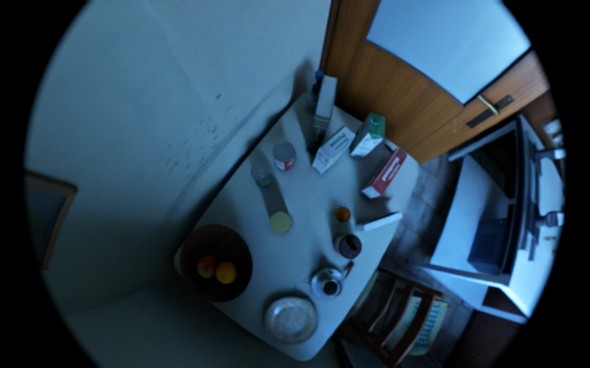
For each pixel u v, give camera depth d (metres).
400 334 0.754
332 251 0.606
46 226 0.133
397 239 1.347
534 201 0.526
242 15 0.290
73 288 0.209
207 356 0.448
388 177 0.574
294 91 0.778
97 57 0.130
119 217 0.303
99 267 0.283
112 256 0.319
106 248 0.292
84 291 0.244
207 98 0.373
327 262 0.595
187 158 0.433
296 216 0.637
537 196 0.520
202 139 0.446
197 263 0.555
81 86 0.130
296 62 0.617
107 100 0.178
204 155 0.494
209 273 0.506
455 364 0.835
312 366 0.700
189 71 0.284
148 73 0.215
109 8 0.102
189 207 0.572
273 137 0.720
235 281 0.547
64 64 0.093
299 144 0.715
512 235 0.515
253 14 0.309
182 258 0.515
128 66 0.179
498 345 0.604
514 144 1.193
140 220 0.374
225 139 0.545
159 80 0.241
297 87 0.777
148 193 0.362
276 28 0.401
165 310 0.518
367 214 0.646
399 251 1.319
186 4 0.187
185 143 0.395
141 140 0.276
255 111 0.602
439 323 0.760
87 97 0.146
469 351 0.817
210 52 0.295
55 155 0.132
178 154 0.394
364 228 0.554
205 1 0.207
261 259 0.591
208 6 0.219
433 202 1.444
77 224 0.202
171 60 0.237
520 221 0.499
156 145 0.317
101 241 0.272
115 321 0.311
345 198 0.661
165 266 0.611
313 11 0.468
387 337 0.531
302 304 0.538
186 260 0.528
